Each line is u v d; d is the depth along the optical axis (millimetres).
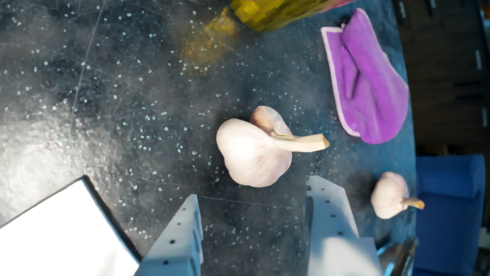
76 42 132
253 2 163
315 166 234
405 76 340
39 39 120
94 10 136
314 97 232
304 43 226
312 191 103
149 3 154
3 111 111
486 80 1189
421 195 1001
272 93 207
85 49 135
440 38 1392
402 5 1554
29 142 120
